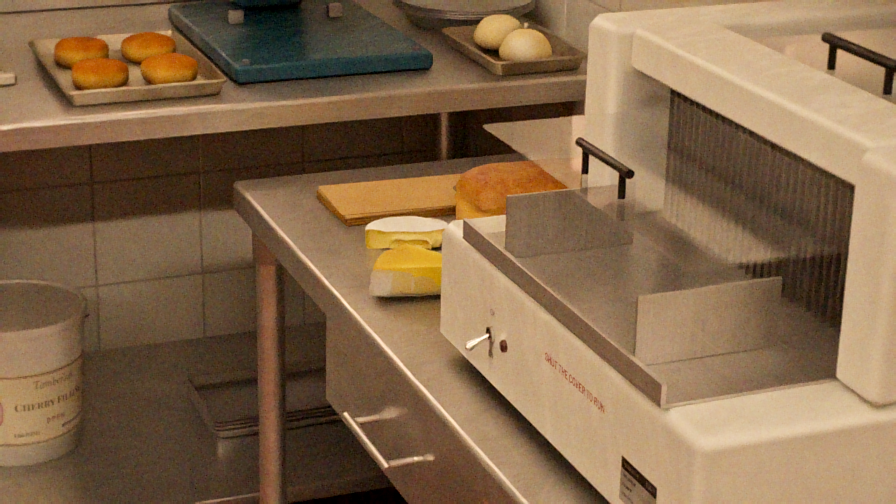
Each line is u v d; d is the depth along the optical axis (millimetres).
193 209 3501
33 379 2967
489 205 2357
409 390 2046
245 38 2949
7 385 2958
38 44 2931
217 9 3136
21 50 2968
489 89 2839
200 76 2832
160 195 3467
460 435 1917
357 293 2278
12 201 3365
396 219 2462
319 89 2784
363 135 3580
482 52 3010
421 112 2810
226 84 2800
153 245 3495
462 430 1923
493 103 2850
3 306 3031
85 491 2946
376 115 2784
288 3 3144
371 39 2959
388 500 3468
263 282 2696
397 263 2255
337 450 3100
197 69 2782
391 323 2190
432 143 3641
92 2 3256
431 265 2259
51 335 2956
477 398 1997
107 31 3100
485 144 3565
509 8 3119
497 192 2359
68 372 3013
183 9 3131
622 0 2958
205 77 2817
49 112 2639
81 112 2642
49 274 3438
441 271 2260
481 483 1869
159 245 3499
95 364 3412
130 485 2968
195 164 3472
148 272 3509
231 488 2965
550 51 2924
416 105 2803
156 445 3104
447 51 3018
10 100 2693
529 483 1813
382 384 2181
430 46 3048
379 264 2246
